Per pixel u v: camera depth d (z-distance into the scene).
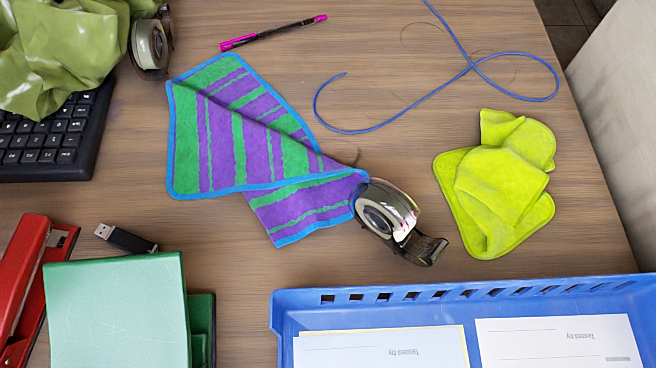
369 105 0.486
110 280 0.303
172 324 0.305
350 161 0.451
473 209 0.413
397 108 0.485
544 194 0.423
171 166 0.441
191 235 0.408
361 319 0.371
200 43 0.526
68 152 0.418
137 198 0.425
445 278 0.394
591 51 0.486
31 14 0.385
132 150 0.451
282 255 0.401
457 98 0.494
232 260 0.398
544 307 0.379
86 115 0.446
